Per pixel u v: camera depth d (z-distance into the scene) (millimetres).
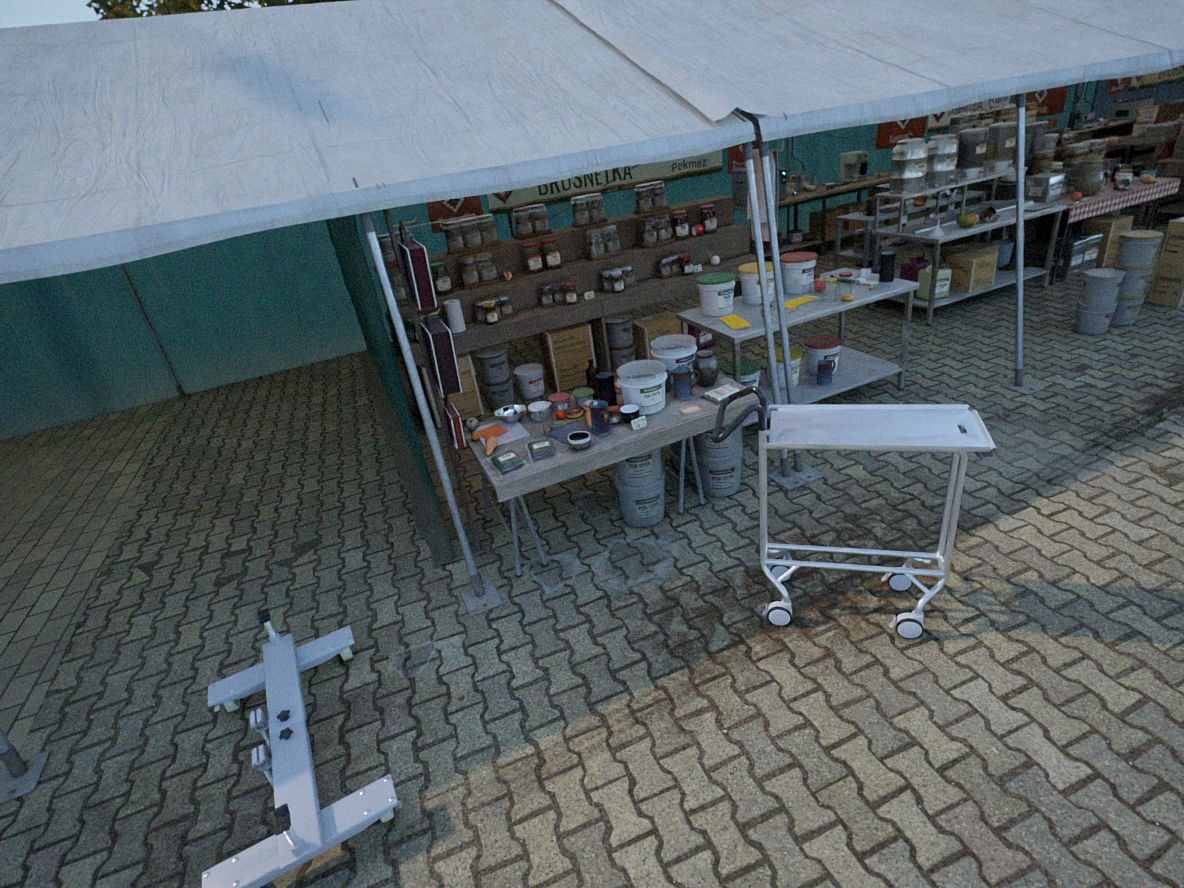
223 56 3504
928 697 2400
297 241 6680
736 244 5850
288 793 2168
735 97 3360
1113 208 6139
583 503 3895
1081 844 1896
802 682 2534
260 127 2940
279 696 2562
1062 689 2357
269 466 4945
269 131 2920
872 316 6151
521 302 5212
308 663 2793
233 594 3544
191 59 3501
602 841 2090
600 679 2680
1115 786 2033
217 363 6811
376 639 3076
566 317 5195
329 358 7253
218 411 6203
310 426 5554
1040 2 5001
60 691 3043
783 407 2669
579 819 2163
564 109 3292
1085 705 2288
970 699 2369
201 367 6763
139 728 2773
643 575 3232
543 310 5144
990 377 4684
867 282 4425
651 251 5521
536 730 2500
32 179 2670
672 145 3086
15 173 2707
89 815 2424
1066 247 6184
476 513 3959
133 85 3348
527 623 3039
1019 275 4238
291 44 3655
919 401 4492
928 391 4610
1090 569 2868
